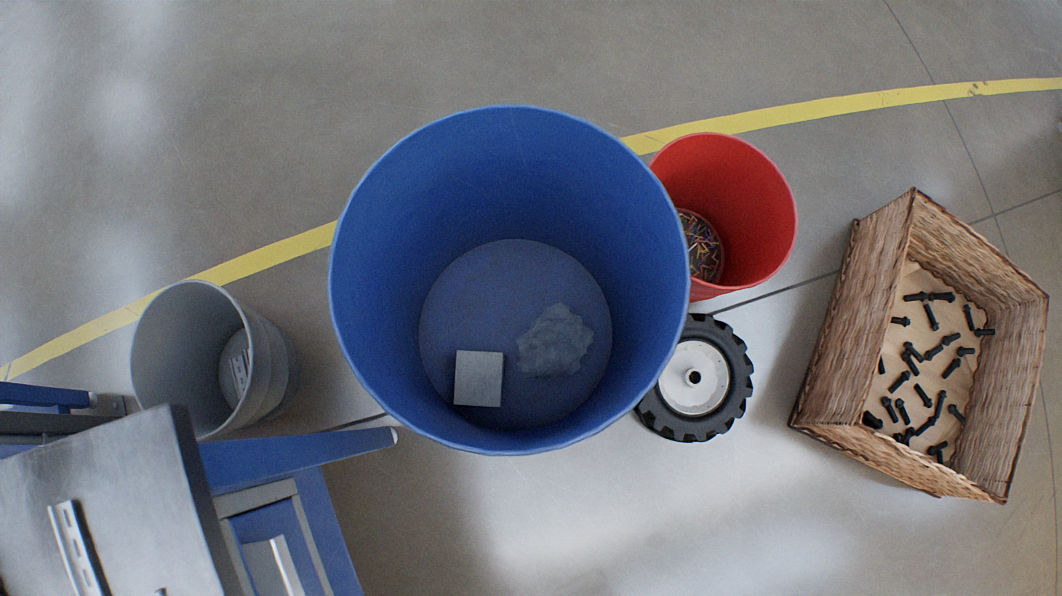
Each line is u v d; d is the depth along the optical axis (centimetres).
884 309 91.4
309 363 113.2
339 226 61.1
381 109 122.0
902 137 124.2
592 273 113.8
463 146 71.6
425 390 97.0
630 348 89.4
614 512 109.7
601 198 80.1
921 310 115.8
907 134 124.5
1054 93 131.8
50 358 111.6
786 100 124.4
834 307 114.2
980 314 116.1
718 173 101.9
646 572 107.8
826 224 119.7
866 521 109.4
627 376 78.1
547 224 104.1
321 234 117.3
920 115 125.7
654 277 75.5
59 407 94.5
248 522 44.6
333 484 109.5
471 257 115.7
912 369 112.4
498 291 114.8
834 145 122.9
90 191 118.7
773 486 110.7
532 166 80.0
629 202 73.1
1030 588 105.2
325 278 115.9
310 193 118.7
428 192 79.4
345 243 63.6
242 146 120.5
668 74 124.5
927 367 113.8
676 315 62.2
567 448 111.5
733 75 125.1
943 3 134.3
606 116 122.4
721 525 109.4
